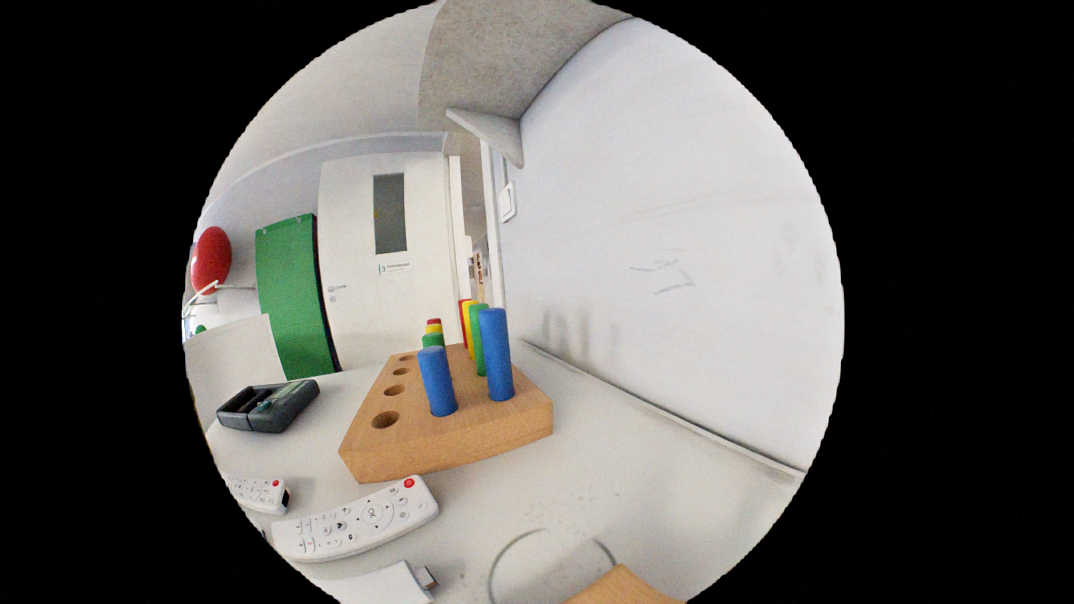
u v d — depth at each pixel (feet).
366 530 0.206
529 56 0.490
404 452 0.389
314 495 0.265
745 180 0.234
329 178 2.945
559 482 0.385
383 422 0.499
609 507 0.295
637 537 0.211
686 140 0.329
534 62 0.532
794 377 0.191
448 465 0.439
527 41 0.384
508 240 1.568
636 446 0.443
